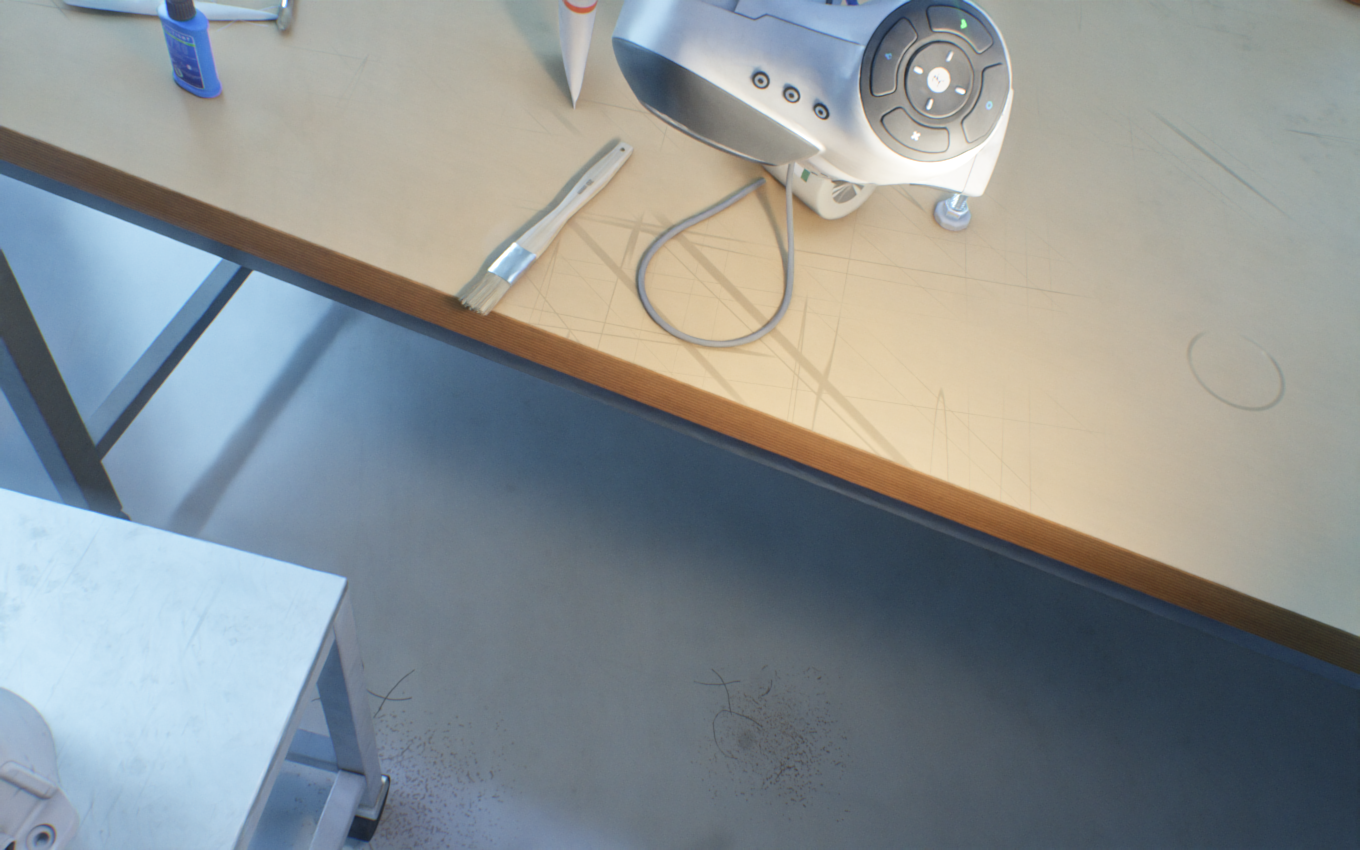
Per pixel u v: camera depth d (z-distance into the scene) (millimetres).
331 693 970
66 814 723
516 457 1605
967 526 819
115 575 826
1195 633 1608
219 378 1606
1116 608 1612
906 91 491
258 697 792
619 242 843
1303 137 1043
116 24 894
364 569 1476
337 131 864
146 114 845
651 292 820
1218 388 850
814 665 1494
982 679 1519
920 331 838
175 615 816
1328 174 1017
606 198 867
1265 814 1470
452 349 1694
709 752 1407
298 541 1484
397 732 1364
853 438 773
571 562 1526
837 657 1505
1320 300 922
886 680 1497
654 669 1458
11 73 848
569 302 804
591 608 1492
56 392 1207
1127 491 783
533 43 956
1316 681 1594
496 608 1473
